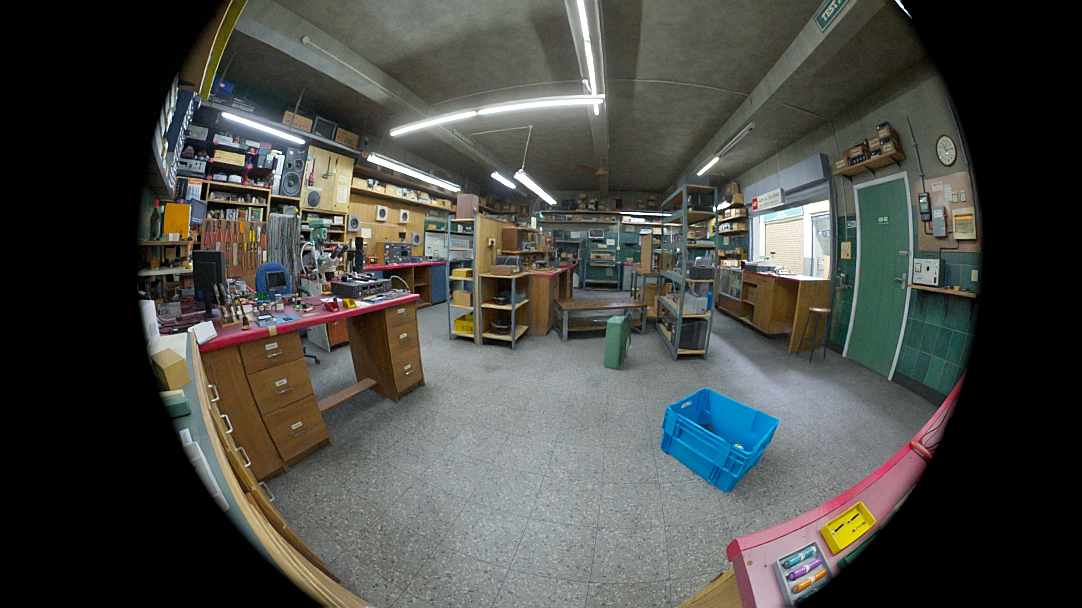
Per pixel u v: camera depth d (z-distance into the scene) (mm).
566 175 6463
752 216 4353
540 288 3448
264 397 499
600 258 8071
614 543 577
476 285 2906
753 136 3018
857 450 470
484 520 683
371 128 3110
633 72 2196
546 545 579
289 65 1101
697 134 3418
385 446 1004
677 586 287
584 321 3621
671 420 1163
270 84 1161
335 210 2577
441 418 1429
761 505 547
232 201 1052
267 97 1269
